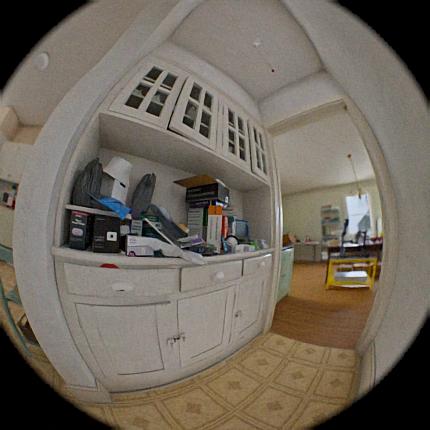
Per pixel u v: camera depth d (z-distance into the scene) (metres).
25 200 0.132
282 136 2.044
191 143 0.645
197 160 0.813
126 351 0.282
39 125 0.836
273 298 0.992
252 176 0.992
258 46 0.586
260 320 0.904
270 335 0.838
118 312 0.325
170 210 0.872
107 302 0.317
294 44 0.477
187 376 0.394
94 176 0.370
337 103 0.624
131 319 0.346
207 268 0.597
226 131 0.846
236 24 0.414
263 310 0.937
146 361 0.310
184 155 0.757
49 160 0.194
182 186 0.865
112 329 0.290
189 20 0.373
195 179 0.741
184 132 0.592
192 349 0.486
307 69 0.718
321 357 0.354
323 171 2.917
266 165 1.160
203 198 0.801
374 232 2.227
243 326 0.765
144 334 0.360
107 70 0.277
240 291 0.760
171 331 0.424
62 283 0.219
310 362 0.358
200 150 0.703
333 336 0.513
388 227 0.355
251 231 1.242
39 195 0.174
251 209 1.284
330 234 3.330
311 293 1.561
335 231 3.185
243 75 1.051
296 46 0.491
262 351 0.640
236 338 0.696
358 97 0.363
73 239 0.287
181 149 0.695
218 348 0.585
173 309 0.477
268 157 1.224
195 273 0.553
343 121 1.207
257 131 1.146
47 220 0.195
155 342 0.373
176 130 0.571
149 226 0.575
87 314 0.246
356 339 0.304
